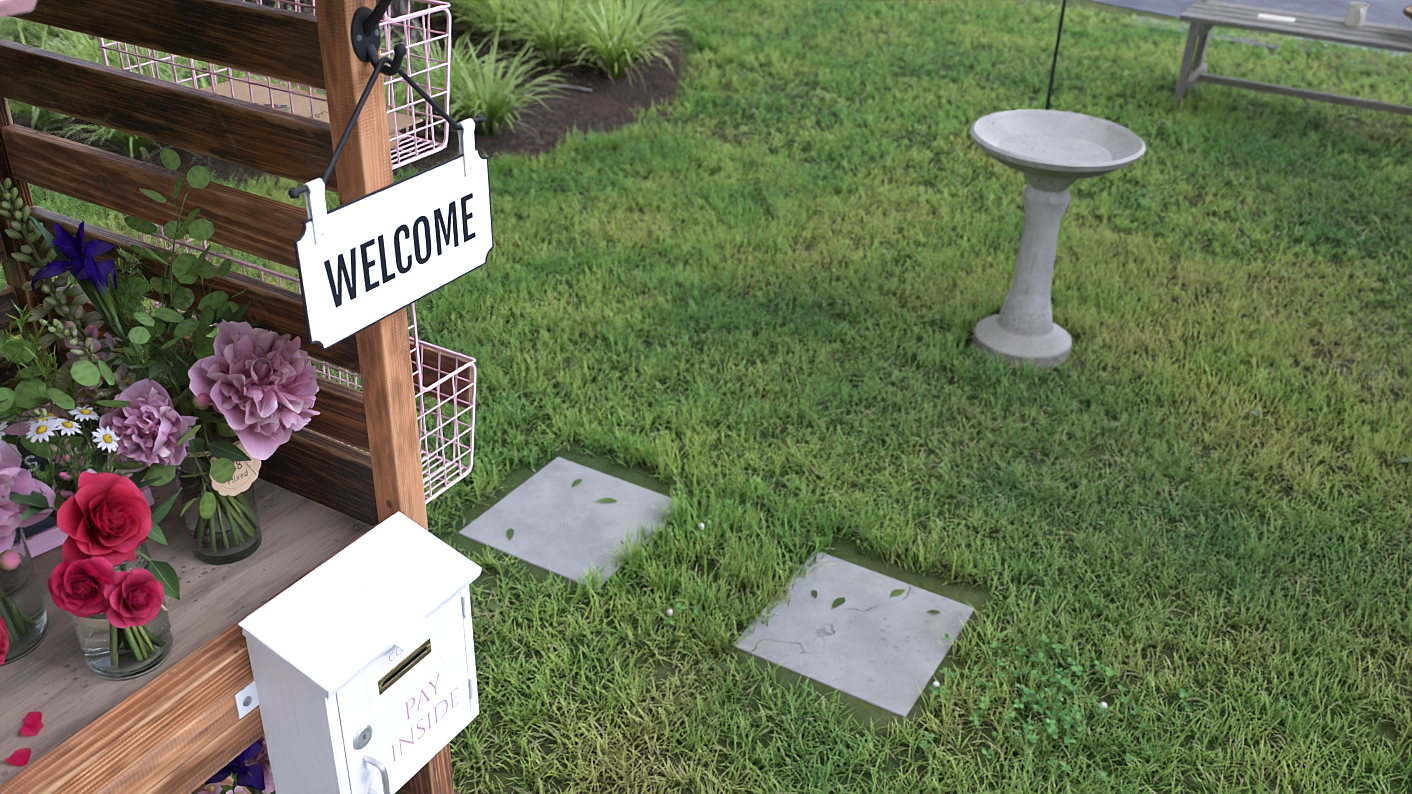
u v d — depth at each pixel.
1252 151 5.695
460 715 1.385
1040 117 3.815
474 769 2.369
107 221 4.589
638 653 2.639
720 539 3.035
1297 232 4.865
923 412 3.570
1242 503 3.238
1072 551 3.039
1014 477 3.275
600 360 3.779
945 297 4.258
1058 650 2.649
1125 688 2.576
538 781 2.329
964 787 2.383
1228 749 2.473
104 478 1.139
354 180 1.179
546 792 2.340
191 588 1.319
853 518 3.097
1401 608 2.857
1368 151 5.664
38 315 1.253
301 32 1.160
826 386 3.658
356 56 1.120
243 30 1.198
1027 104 6.102
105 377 1.180
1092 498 3.213
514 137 5.442
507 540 2.998
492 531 3.027
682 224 4.687
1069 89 6.466
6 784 1.052
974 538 3.072
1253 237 4.780
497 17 6.508
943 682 2.629
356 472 1.398
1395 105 5.934
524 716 2.484
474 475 3.178
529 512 3.100
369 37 1.122
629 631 2.733
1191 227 4.821
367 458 1.392
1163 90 6.448
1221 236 4.806
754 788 2.364
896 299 4.232
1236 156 5.563
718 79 6.410
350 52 1.114
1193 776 2.360
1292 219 4.979
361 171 1.169
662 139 5.548
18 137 1.459
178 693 1.149
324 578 1.251
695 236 4.645
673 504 3.083
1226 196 5.168
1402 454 3.442
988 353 3.869
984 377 3.728
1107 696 2.609
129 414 1.170
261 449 1.216
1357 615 2.827
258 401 1.202
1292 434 3.532
